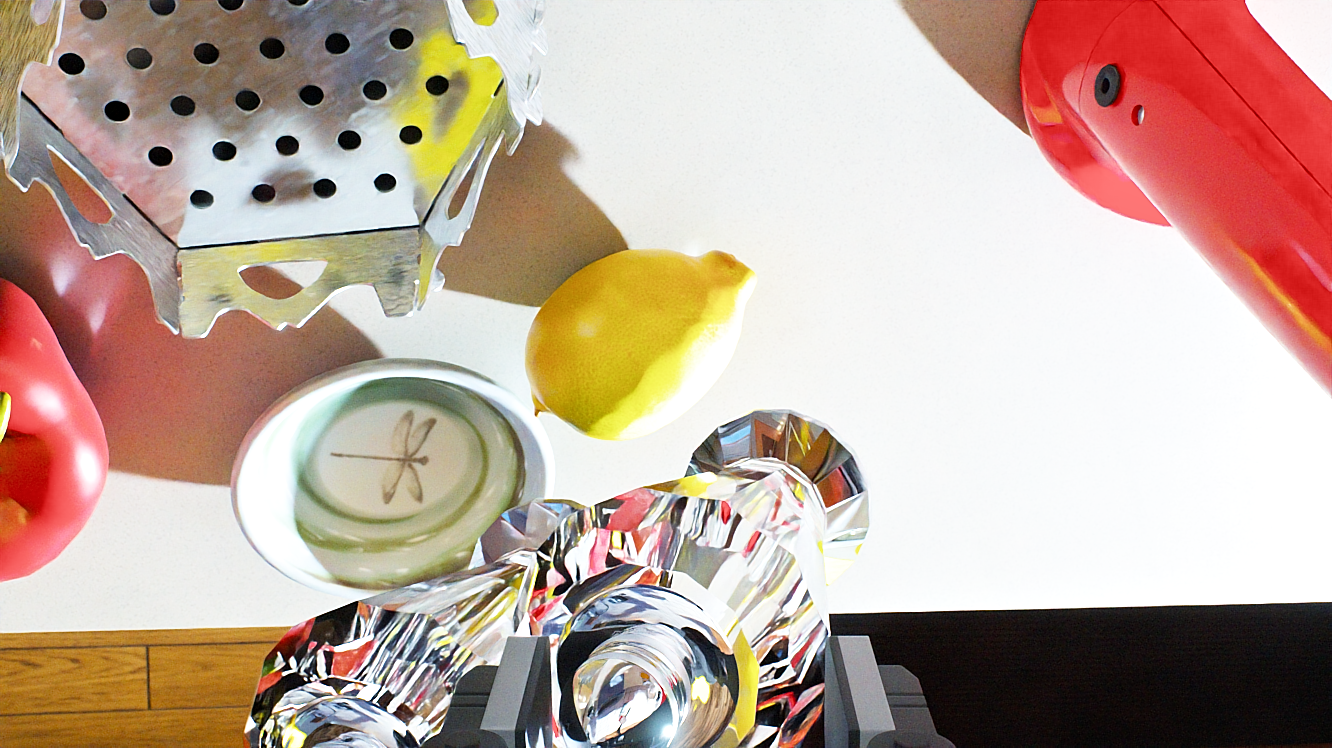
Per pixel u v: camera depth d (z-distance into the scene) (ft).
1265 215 1.067
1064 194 1.513
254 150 1.250
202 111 1.219
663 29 1.315
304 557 1.538
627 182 1.405
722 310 1.368
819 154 1.427
